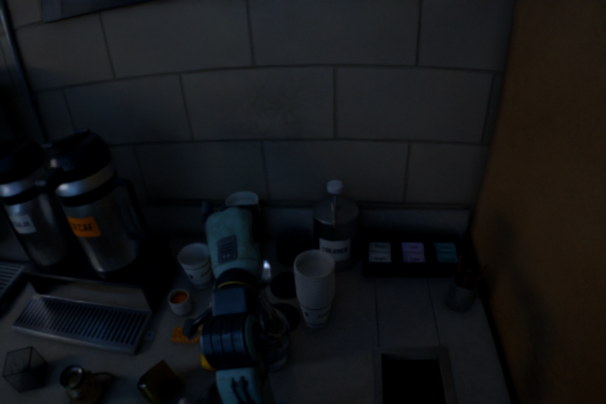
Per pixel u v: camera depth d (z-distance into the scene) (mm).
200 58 871
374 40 815
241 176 1071
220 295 488
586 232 512
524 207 742
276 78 891
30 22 814
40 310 901
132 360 810
